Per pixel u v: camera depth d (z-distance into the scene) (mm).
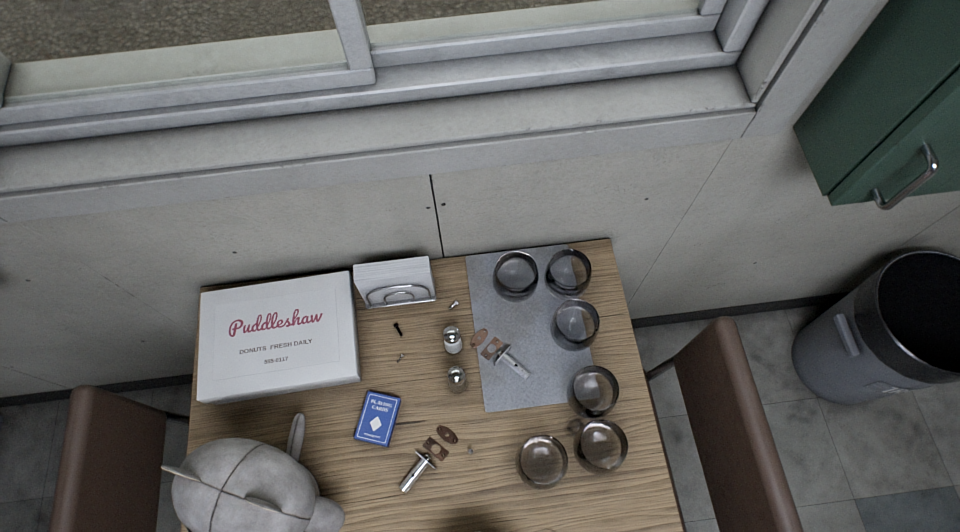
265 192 942
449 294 1230
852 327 1557
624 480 1069
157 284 1224
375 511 1057
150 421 1177
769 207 1248
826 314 1739
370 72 861
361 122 900
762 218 1294
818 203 1259
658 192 1127
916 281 1627
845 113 844
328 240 1140
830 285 1801
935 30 678
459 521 1047
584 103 906
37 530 1738
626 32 894
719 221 1281
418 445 1104
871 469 1756
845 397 1760
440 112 905
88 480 970
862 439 1793
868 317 1480
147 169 873
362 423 1104
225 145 888
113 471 1039
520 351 1172
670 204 1179
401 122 898
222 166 879
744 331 1945
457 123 895
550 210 1140
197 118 888
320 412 1134
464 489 1069
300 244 1141
